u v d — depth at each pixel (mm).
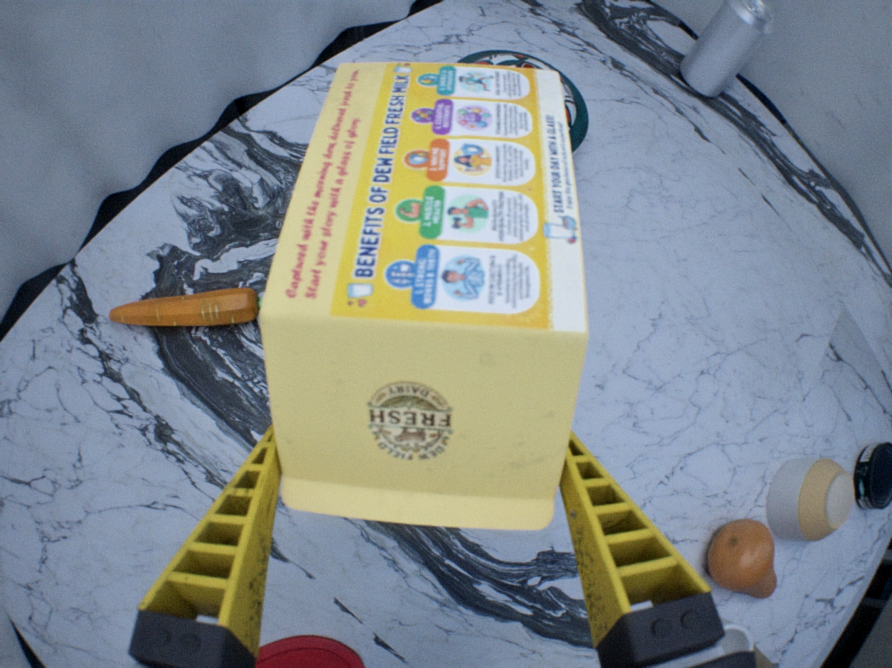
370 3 447
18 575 284
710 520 379
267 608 323
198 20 314
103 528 318
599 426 391
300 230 124
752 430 406
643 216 449
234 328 377
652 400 402
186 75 341
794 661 342
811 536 330
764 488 392
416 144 137
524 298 115
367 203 128
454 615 338
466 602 342
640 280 430
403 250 121
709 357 419
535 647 336
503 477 129
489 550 356
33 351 345
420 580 344
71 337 355
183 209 398
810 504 331
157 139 389
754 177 490
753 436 405
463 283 117
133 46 278
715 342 424
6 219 272
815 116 484
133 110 336
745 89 537
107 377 352
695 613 80
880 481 379
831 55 401
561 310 114
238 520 107
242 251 394
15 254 318
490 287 116
